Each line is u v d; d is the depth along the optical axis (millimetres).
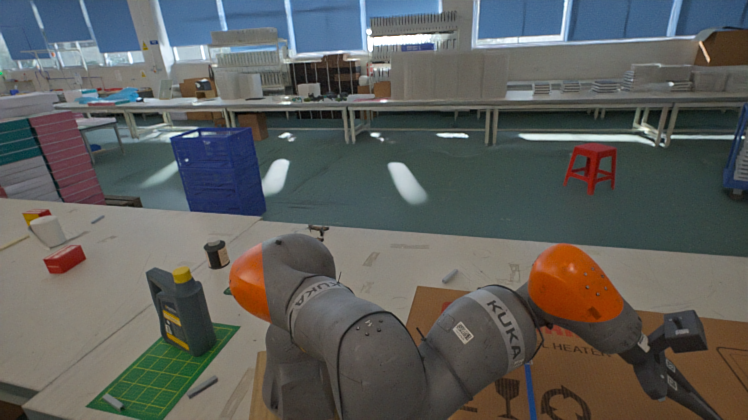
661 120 5274
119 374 1095
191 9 9346
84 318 1343
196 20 9427
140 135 8327
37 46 11001
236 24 9204
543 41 7840
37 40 10915
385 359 476
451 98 6049
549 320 688
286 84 9135
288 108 6626
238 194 3491
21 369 1133
